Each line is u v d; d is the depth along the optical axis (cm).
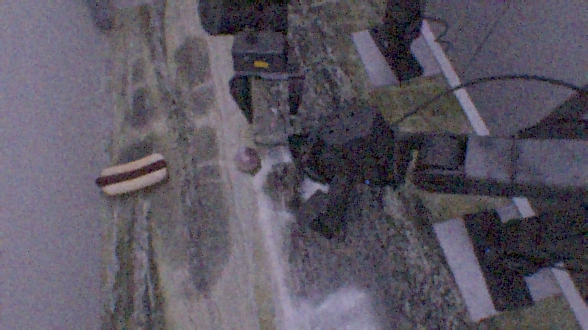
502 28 121.7
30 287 46.9
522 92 119.6
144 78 85.4
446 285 64.2
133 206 70.9
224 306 62.6
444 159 37.7
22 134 52.4
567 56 99.6
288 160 75.5
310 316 61.9
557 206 115.7
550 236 46.0
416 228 68.9
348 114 39.5
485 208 70.7
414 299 63.1
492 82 133.3
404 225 69.2
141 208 70.7
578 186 30.8
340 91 83.6
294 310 62.3
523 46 114.5
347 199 46.9
